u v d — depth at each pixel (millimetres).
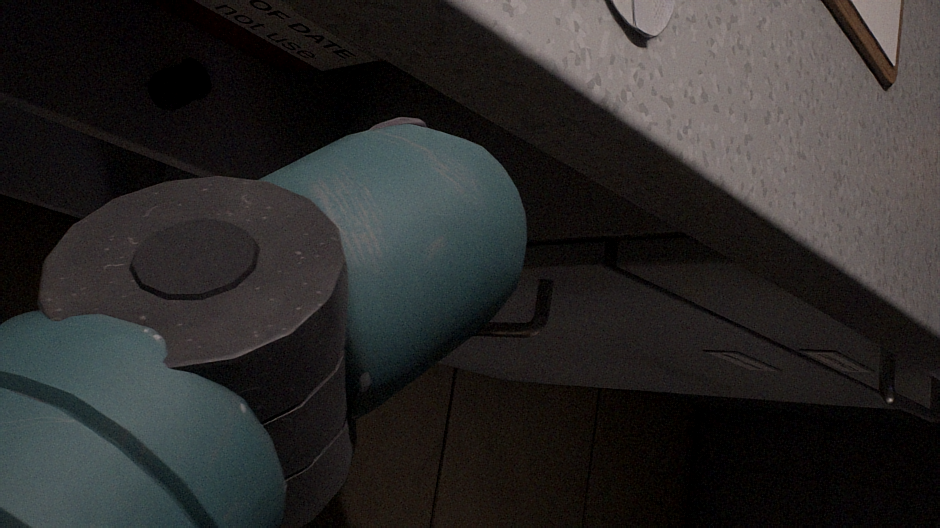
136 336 85
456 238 109
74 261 94
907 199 416
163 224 100
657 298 650
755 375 950
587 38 231
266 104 737
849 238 361
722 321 699
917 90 432
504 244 115
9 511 71
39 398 80
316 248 98
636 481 1899
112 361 82
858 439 1843
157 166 994
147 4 663
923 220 432
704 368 958
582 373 1174
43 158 904
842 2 353
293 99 757
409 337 106
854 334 666
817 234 337
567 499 1721
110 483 76
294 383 92
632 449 1891
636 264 566
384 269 103
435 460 1465
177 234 98
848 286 374
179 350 85
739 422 2018
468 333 117
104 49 638
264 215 102
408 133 119
